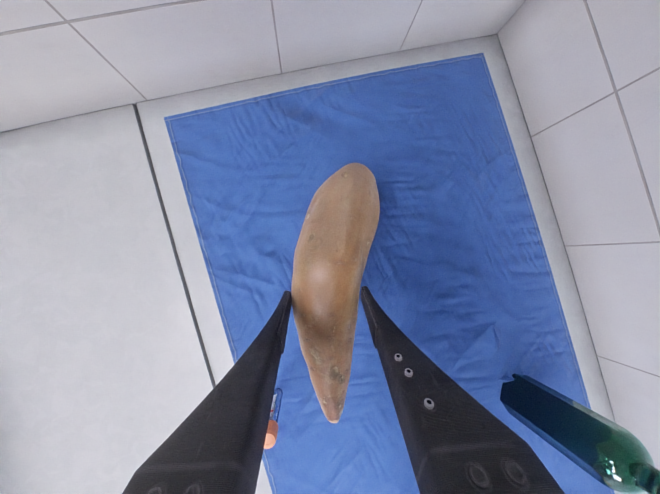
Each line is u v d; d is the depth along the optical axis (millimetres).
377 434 297
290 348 290
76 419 260
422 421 64
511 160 338
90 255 270
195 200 286
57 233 267
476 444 57
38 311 261
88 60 219
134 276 274
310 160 304
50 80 226
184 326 278
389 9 259
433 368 81
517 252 332
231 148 293
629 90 236
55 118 269
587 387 336
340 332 125
